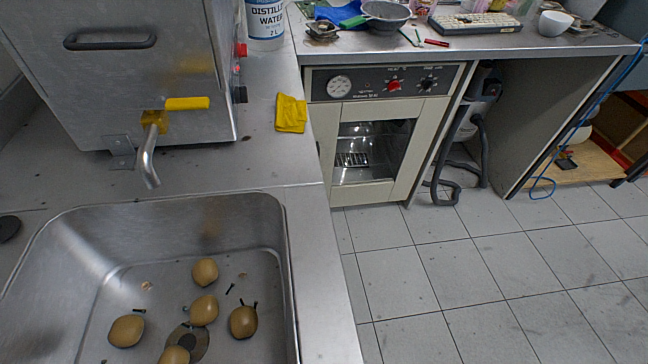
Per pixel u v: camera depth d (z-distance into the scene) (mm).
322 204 501
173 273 593
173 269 599
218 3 457
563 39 1019
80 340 502
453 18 1017
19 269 403
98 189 497
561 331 1235
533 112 1444
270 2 760
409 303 1277
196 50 435
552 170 1710
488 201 1677
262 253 632
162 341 514
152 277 586
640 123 1785
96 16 384
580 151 1836
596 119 2030
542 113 1397
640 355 1190
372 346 1160
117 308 545
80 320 506
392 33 968
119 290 566
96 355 495
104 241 537
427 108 1127
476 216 1603
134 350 503
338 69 948
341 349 359
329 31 899
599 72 1145
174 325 531
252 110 662
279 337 527
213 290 575
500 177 1687
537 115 1424
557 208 1670
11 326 383
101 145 527
